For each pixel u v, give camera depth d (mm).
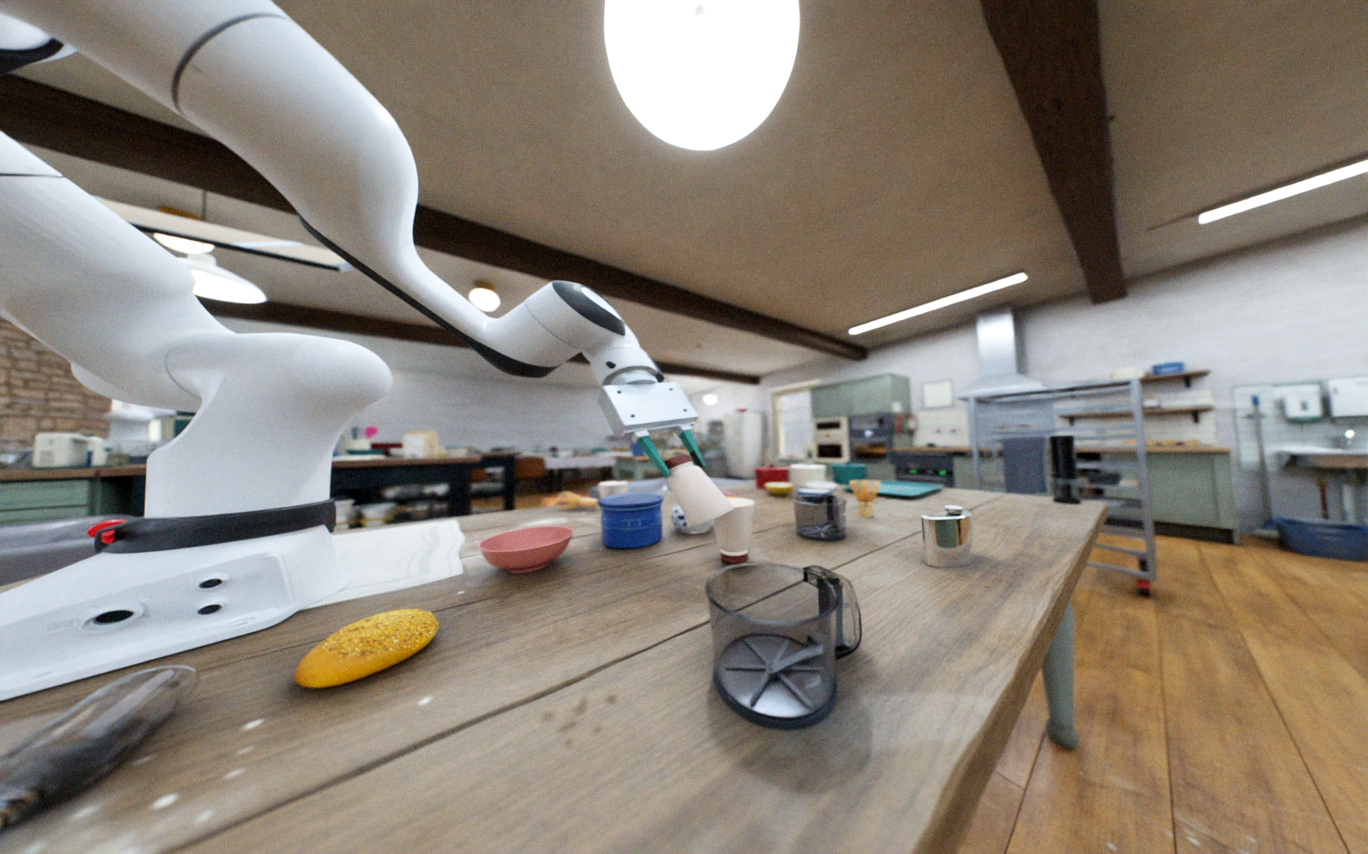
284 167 214
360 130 214
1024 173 1667
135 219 1071
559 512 769
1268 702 870
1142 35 1102
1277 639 1135
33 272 212
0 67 204
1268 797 642
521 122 1358
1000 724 189
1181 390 2572
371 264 281
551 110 1312
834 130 1418
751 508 418
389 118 232
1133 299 2764
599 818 136
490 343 370
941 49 1131
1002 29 951
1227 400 2412
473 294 2611
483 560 449
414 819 136
